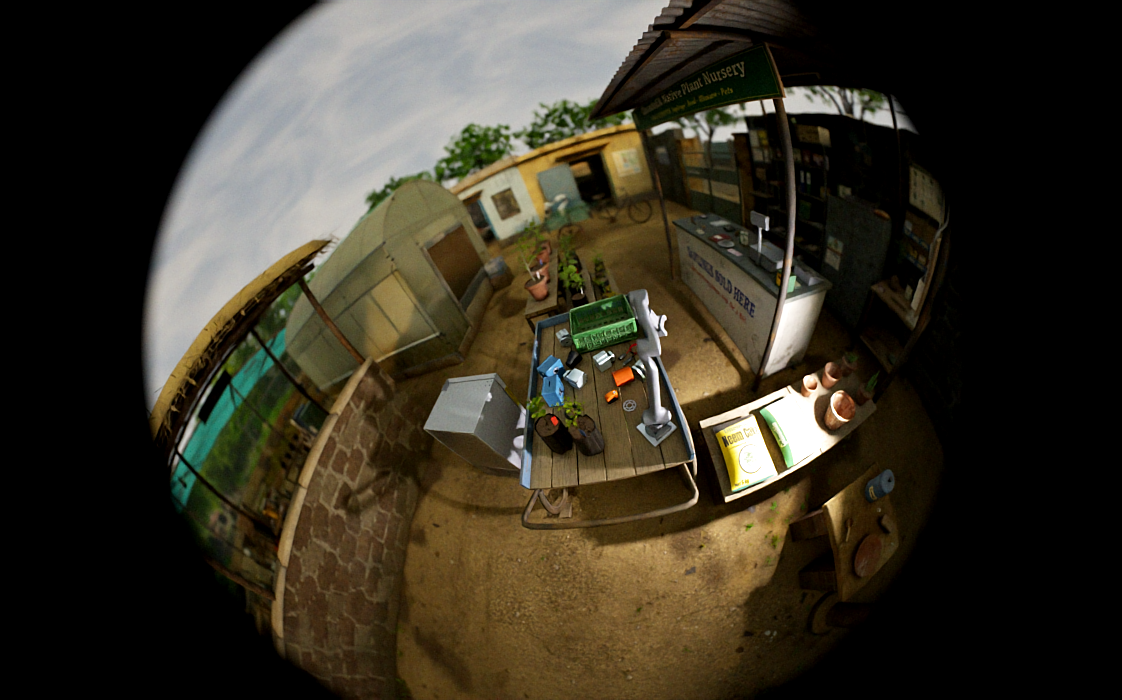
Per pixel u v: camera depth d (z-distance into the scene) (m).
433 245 3.238
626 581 0.971
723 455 0.942
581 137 5.635
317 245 1.200
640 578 0.956
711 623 0.518
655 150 5.436
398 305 2.806
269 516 1.051
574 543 1.284
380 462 1.663
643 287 3.220
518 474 1.705
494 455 1.465
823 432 0.714
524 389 2.597
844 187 0.782
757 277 1.284
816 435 0.734
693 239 2.210
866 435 0.668
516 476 1.765
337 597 0.523
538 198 7.039
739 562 0.755
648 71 0.781
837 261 1.221
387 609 0.816
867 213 0.584
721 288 1.955
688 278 2.771
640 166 6.186
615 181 6.598
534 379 1.466
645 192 6.753
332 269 2.601
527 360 2.950
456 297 3.620
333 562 0.721
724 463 0.946
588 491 1.557
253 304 0.795
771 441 0.883
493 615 0.930
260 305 0.829
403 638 0.650
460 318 3.675
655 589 0.863
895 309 0.488
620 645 0.608
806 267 1.128
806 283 1.029
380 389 1.945
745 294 1.549
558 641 0.716
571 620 0.837
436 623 0.849
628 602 0.850
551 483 0.983
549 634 0.770
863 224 0.688
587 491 1.559
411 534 1.573
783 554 0.615
